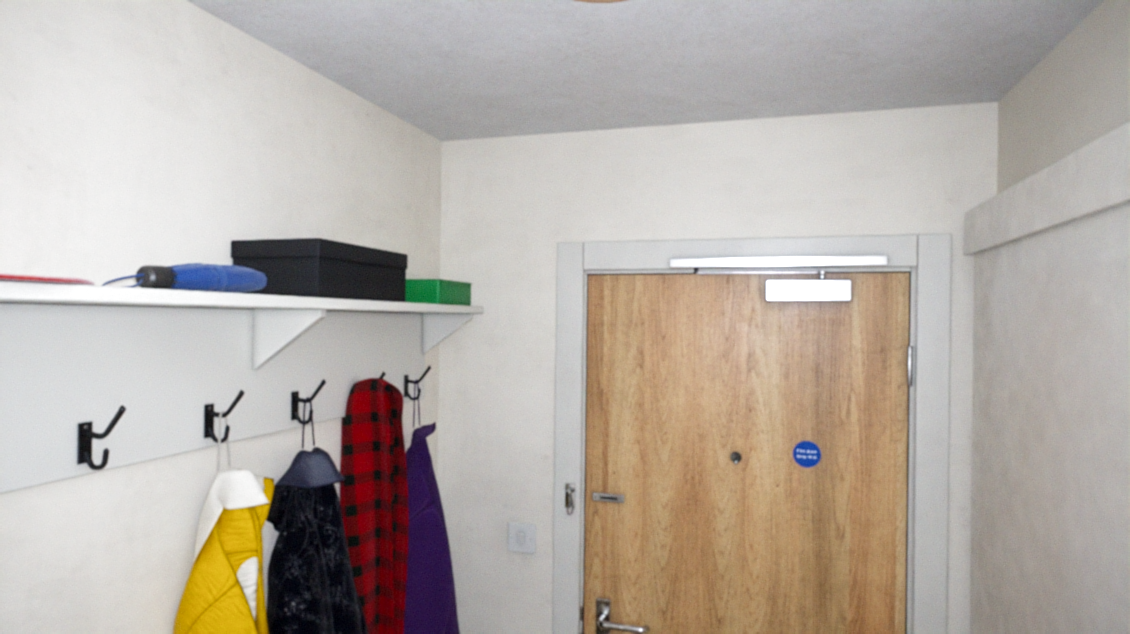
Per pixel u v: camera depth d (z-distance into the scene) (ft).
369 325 5.576
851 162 5.772
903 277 5.661
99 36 3.372
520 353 6.632
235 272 3.535
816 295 5.719
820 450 5.842
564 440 6.443
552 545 6.528
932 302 5.541
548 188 6.556
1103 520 3.269
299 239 4.043
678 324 6.199
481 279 6.755
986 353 5.052
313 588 4.388
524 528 6.580
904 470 5.652
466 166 6.808
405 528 5.456
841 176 5.794
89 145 3.329
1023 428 4.304
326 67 4.882
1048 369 3.931
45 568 3.149
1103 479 3.274
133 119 3.557
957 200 5.539
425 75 5.019
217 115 4.096
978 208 5.108
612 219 6.372
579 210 6.465
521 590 6.618
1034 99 4.704
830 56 4.567
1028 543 4.200
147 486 3.662
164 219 3.746
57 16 3.173
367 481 5.279
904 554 5.649
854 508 5.762
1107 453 3.238
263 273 3.819
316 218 5.002
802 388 5.887
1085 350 3.475
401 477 5.488
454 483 6.830
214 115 4.074
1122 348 3.112
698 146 6.144
